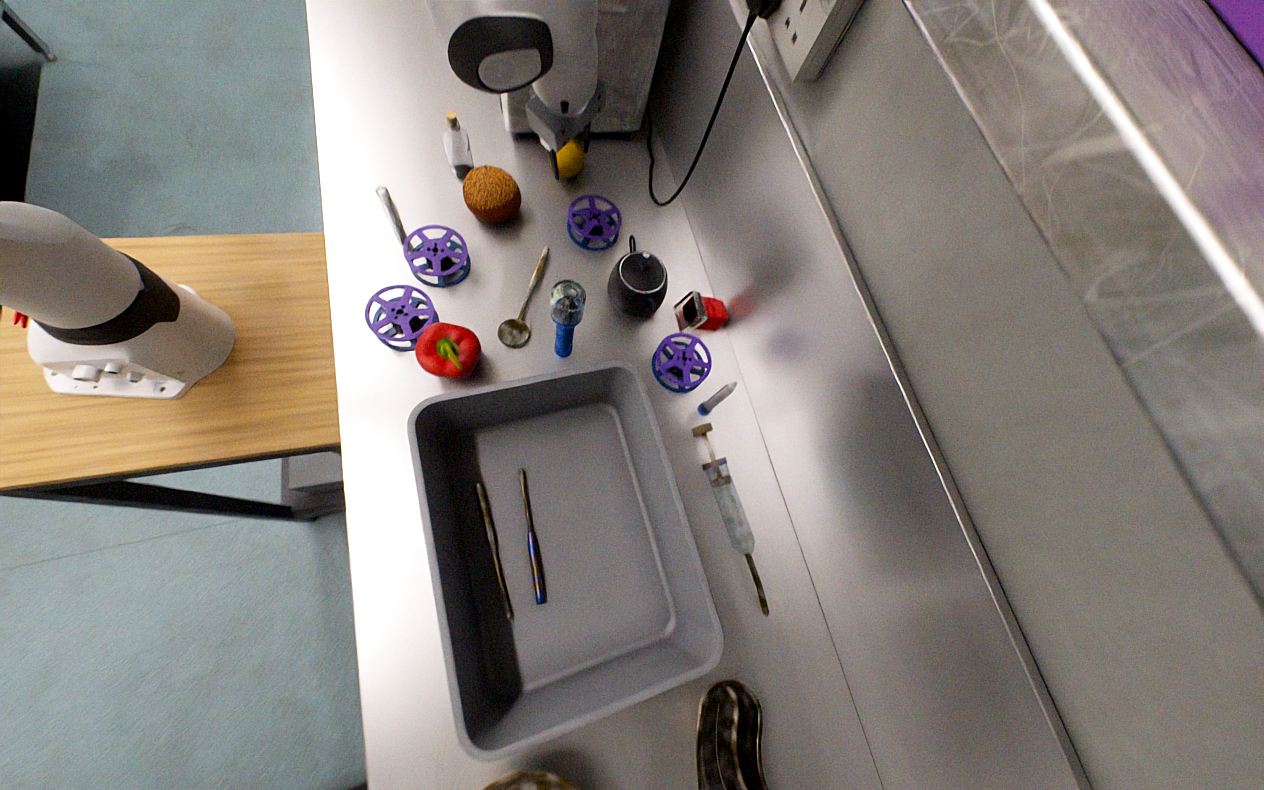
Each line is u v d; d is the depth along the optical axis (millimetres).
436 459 518
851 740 562
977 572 376
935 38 111
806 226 497
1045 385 314
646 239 747
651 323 697
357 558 518
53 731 1058
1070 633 328
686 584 517
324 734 1155
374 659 491
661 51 757
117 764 1062
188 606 1183
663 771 511
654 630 553
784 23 449
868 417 461
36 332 522
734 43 560
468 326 635
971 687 403
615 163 786
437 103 750
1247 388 74
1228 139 85
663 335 694
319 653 1206
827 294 485
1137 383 87
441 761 474
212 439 600
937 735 452
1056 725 342
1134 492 278
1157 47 92
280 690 1165
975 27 102
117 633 1137
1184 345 80
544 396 557
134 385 593
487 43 418
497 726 438
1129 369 88
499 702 484
